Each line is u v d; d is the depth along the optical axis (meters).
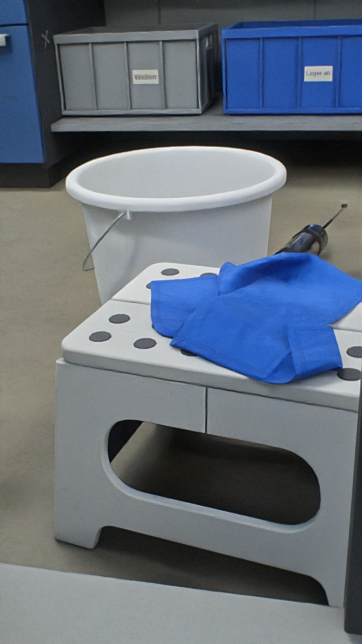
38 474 0.840
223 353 0.613
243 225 0.916
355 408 0.563
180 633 0.421
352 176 1.973
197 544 0.669
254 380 0.589
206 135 2.487
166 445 0.881
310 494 0.787
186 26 2.122
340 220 1.633
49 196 1.925
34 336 1.168
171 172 1.117
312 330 0.629
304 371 0.566
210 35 2.037
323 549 0.618
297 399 0.580
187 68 1.908
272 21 2.067
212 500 0.785
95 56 1.945
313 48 1.821
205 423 0.624
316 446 0.588
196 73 1.909
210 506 0.776
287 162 2.147
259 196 0.891
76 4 2.085
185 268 0.815
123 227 0.902
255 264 0.726
